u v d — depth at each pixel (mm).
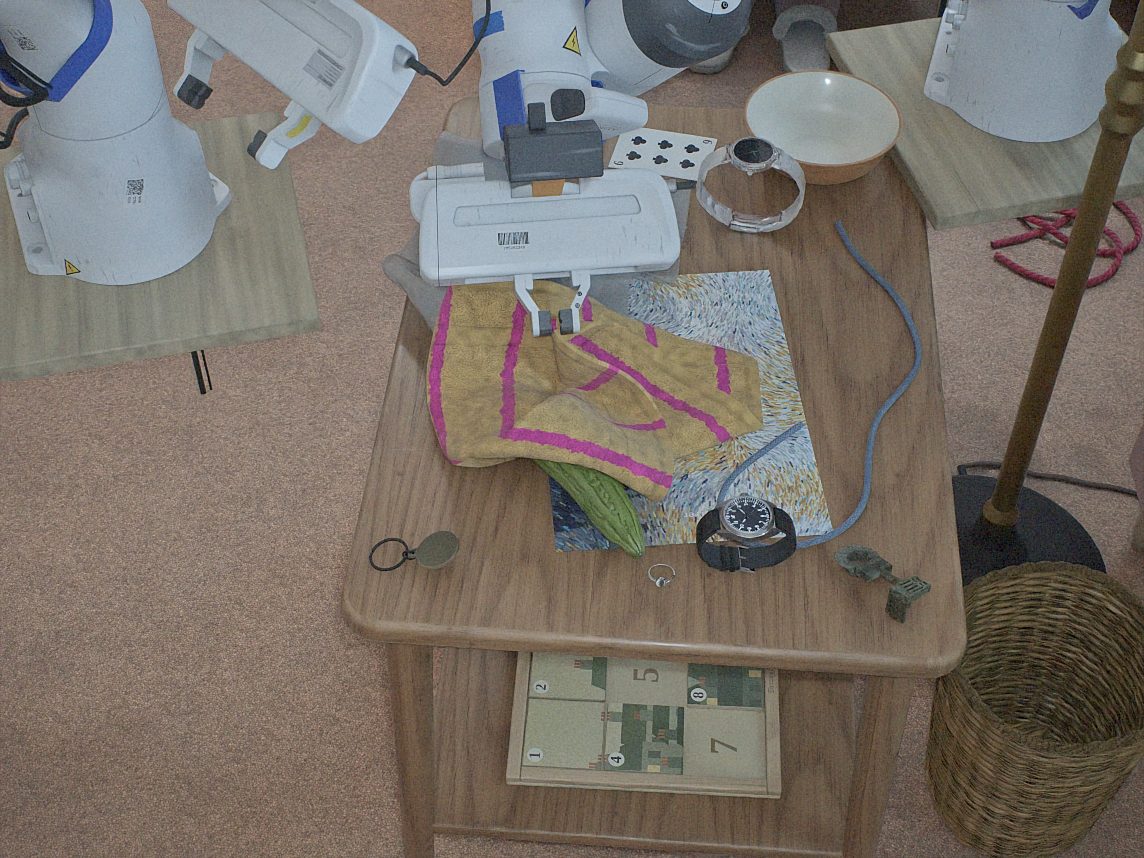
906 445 1290
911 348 1364
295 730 1715
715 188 1504
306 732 1714
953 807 1601
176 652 1782
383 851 1622
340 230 2255
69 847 1624
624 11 1227
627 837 1437
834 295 1407
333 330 2122
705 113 1581
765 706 1513
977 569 1796
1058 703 1677
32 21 1199
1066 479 1947
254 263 1406
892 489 1260
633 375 1318
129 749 1699
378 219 2271
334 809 1653
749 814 1452
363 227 2259
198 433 1999
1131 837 1634
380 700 1741
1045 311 2149
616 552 1218
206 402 2034
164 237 1379
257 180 1481
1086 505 1925
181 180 1377
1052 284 2177
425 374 1342
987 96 1516
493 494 1255
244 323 1355
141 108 1298
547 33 1237
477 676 1549
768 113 1536
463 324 1294
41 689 1749
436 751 1494
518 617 1177
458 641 1176
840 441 1293
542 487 1260
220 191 1455
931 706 1737
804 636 1167
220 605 1824
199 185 1406
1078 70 1485
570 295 1310
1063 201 1474
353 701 1740
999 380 2063
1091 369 2077
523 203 1249
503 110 1234
